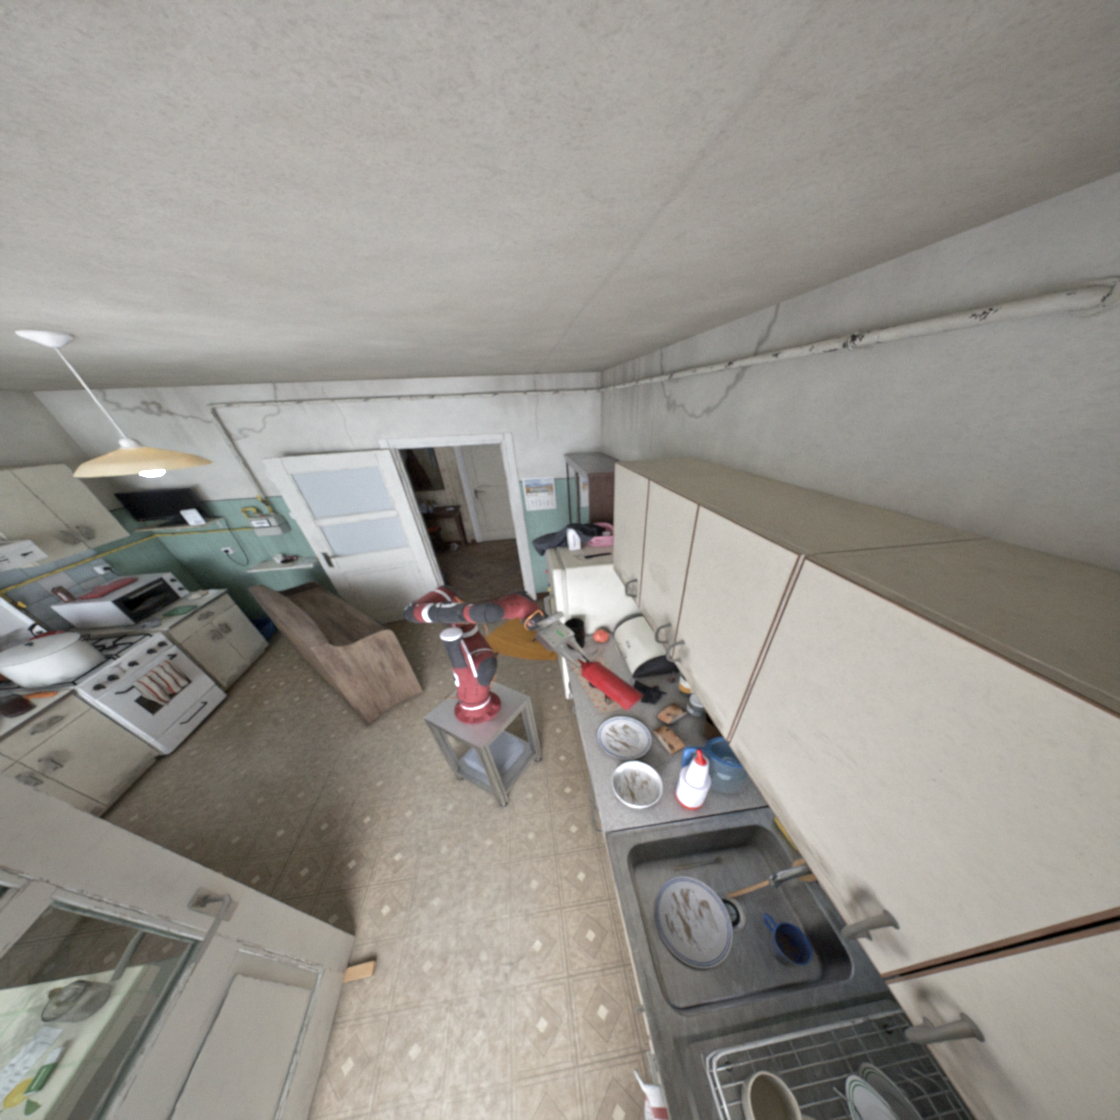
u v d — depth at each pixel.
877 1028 0.728
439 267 0.581
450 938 1.380
